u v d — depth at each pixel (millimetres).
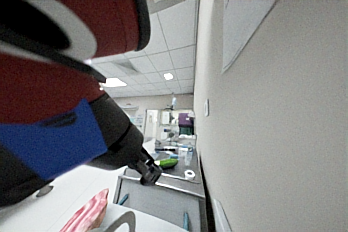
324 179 57
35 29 95
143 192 386
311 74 59
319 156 57
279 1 85
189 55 1907
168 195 357
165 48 1758
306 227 69
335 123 52
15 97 53
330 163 54
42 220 1146
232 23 162
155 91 4057
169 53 1867
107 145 92
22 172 69
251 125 104
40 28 96
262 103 89
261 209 101
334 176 54
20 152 59
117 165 114
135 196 392
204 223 308
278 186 80
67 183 1647
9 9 90
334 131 52
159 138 4090
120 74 2769
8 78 51
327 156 55
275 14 85
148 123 4912
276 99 76
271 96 80
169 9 1222
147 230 241
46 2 53
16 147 58
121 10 81
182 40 1592
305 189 64
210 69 331
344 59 51
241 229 147
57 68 62
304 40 64
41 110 59
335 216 57
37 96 57
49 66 59
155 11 356
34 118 58
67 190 1495
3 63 50
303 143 62
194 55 1903
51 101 60
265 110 85
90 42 64
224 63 180
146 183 122
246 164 116
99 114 82
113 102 103
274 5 88
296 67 66
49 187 1494
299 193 68
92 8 69
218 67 230
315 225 64
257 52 99
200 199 320
